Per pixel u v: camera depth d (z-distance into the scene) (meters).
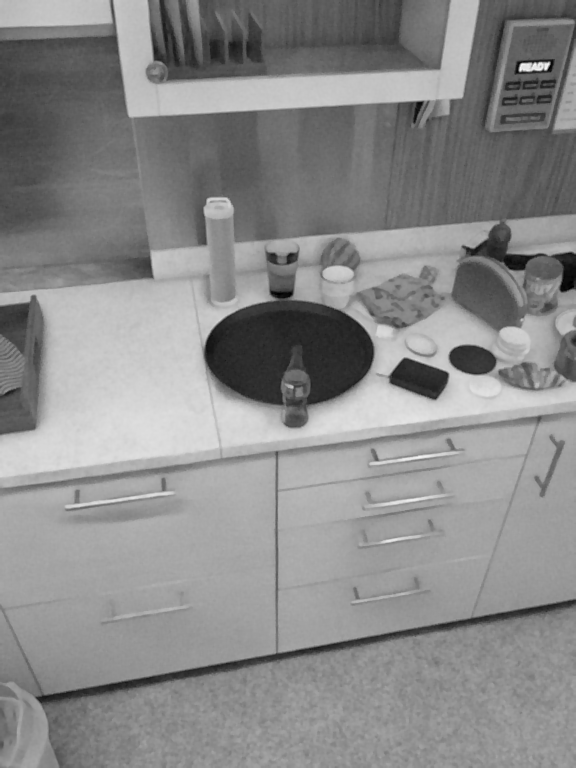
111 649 1.638
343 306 1.593
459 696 1.824
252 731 1.751
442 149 1.614
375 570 1.640
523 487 1.540
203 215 1.606
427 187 1.670
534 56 1.478
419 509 1.519
